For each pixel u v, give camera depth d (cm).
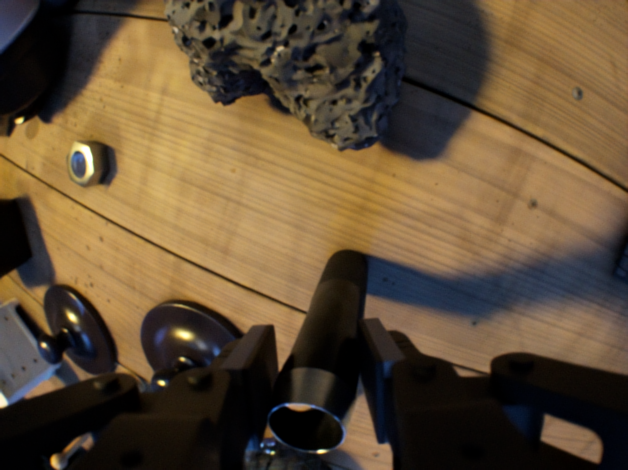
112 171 18.6
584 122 13.1
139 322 21.4
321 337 8.8
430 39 13.7
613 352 15.5
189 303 19.4
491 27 13.0
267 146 16.4
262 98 15.8
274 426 7.0
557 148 14.0
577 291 15.2
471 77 13.8
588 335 15.6
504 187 14.8
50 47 15.4
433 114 14.6
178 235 18.7
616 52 11.7
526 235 15.1
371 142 11.2
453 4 13.1
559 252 14.9
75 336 21.8
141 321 21.3
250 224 17.6
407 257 16.5
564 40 12.3
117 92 17.2
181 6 7.1
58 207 20.5
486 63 13.5
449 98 14.9
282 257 17.8
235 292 19.0
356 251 16.9
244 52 8.2
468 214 15.4
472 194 15.2
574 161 13.7
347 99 9.4
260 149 16.5
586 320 15.5
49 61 15.6
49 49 15.3
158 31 15.8
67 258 21.6
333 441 6.9
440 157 15.0
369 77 8.8
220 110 16.4
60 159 19.4
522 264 15.5
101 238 20.1
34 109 17.2
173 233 18.8
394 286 17.1
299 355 8.1
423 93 14.4
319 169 16.2
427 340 17.5
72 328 21.6
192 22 7.3
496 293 16.1
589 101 12.8
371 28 7.7
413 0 13.4
